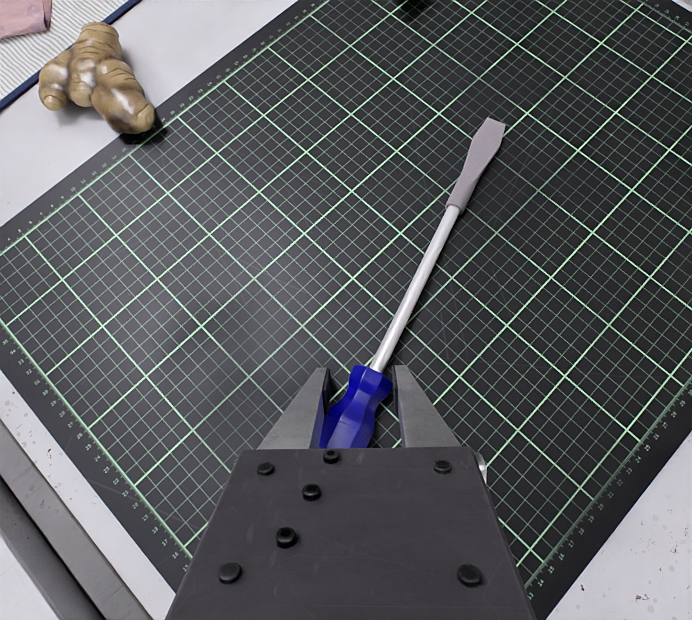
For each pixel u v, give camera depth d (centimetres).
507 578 11.9
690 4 40.9
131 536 28.8
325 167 36.2
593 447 29.9
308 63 39.2
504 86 38.2
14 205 36.1
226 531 14.1
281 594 11.8
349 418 27.7
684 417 30.4
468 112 37.5
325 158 36.5
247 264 34.0
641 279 33.2
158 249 34.4
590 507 28.9
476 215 34.8
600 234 34.2
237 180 36.0
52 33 40.7
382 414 30.7
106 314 33.0
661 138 36.6
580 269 33.5
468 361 31.7
